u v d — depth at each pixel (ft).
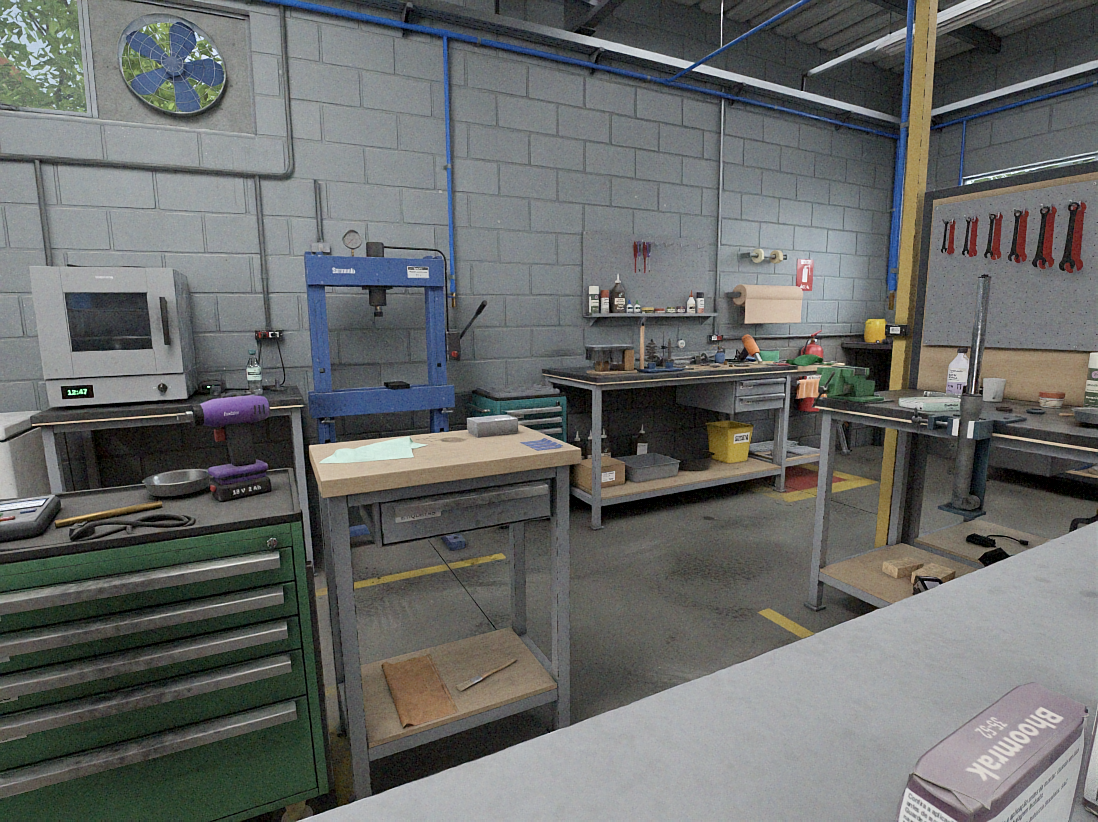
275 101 9.324
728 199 13.884
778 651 0.978
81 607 3.337
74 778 3.343
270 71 9.224
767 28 13.522
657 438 13.960
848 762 0.724
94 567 3.340
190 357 8.648
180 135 8.807
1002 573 1.254
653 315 12.819
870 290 16.788
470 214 11.092
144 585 3.378
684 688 0.883
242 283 9.510
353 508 10.899
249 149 9.263
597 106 11.959
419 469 4.218
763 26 9.978
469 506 4.604
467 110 10.759
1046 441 5.062
